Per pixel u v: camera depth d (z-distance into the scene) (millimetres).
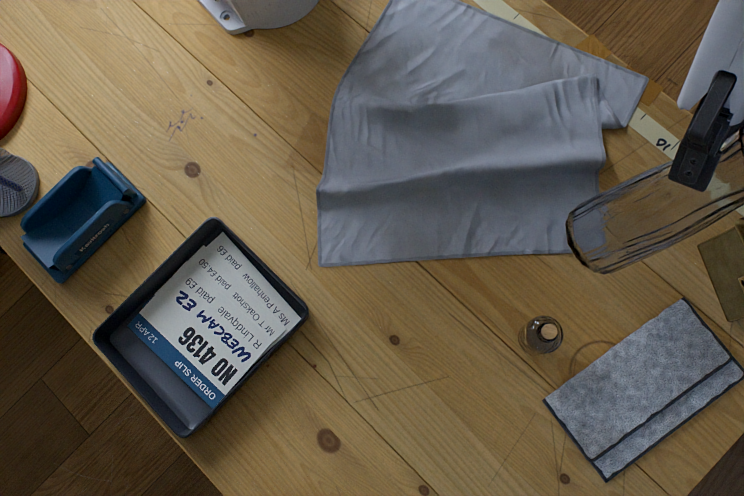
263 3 811
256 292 782
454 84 808
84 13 889
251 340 768
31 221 790
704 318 724
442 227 776
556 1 1619
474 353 745
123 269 812
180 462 1506
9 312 1624
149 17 877
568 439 716
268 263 793
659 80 1551
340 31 841
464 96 804
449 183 773
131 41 872
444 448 729
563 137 776
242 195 813
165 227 817
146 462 1515
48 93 871
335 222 791
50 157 853
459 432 730
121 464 1521
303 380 761
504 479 716
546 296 748
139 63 865
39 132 862
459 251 768
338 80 828
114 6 886
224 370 765
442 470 725
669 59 1558
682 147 533
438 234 774
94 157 846
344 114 816
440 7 830
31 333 1607
